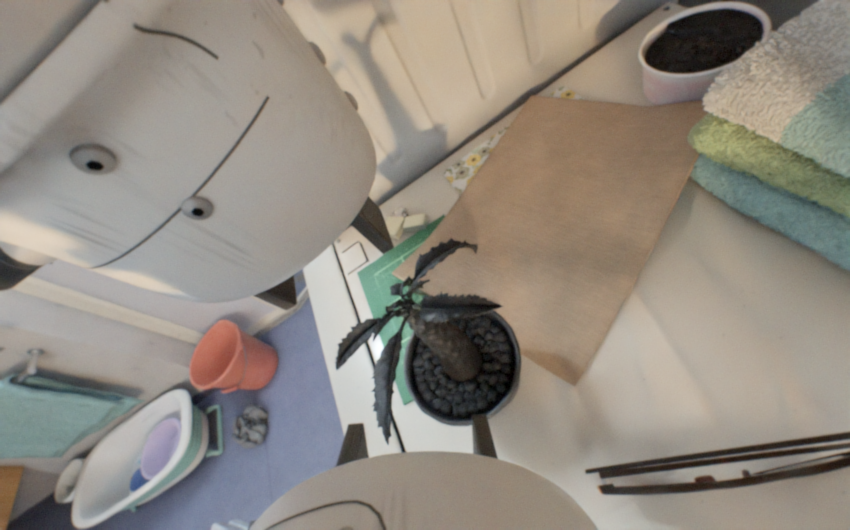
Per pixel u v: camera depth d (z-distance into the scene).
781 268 0.260
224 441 1.569
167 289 0.081
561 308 0.311
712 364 0.252
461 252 0.377
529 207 0.369
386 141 0.434
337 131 0.074
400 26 0.349
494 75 0.424
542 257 0.340
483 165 0.425
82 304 1.269
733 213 0.290
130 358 1.363
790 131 0.215
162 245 0.067
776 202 0.254
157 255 0.069
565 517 0.058
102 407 1.350
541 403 0.287
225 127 0.058
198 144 0.057
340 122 0.075
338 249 0.478
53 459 1.630
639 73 0.396
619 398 0.266
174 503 1.531
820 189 0.225
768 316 0.251
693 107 0.328
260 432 1.475
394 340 0.147
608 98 0.399
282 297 0.117
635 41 0.420
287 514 0.059
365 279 0.428
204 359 1.558
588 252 0.322
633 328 0.283
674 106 0.343
